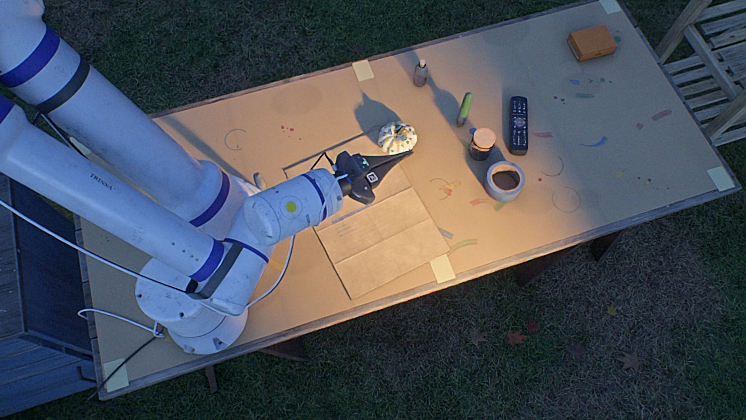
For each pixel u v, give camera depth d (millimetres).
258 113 1662
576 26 1811
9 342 1355
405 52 1759
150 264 1181
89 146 1008
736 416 2057
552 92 1710
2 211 1440
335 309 1438
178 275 1172
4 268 1382
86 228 1512
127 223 948
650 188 1589
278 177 1581
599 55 1757
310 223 1058
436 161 1611
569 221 1545
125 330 1408
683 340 2159
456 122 1663
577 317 2188
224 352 1393
